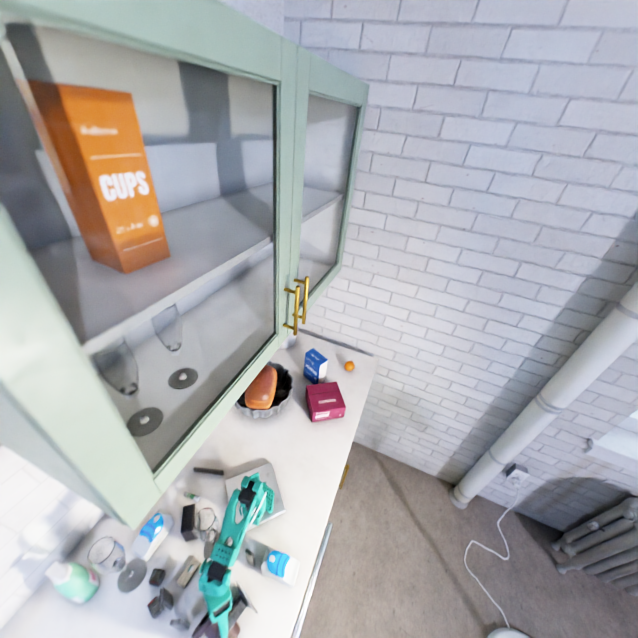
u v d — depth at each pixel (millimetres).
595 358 985
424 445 1754
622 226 865
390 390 1616
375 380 1620
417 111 908
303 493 903
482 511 1733
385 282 1270
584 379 1033
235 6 728
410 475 1866
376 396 1687
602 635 1344
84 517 744
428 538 1590
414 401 1589
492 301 1134
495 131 862
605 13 676
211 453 976
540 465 1484
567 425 1299
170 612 666
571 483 1468
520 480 1535
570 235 926
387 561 1488
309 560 769
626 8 661
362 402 1218
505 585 1457
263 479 910
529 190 905
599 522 1381
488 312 1163
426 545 1562
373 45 865
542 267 1004
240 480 900
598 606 1428
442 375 1420
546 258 985
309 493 905
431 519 1669
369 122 974
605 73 723
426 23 798
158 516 756
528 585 1467
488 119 854
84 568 658
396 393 1610
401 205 1075
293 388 1242
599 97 748
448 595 1403
